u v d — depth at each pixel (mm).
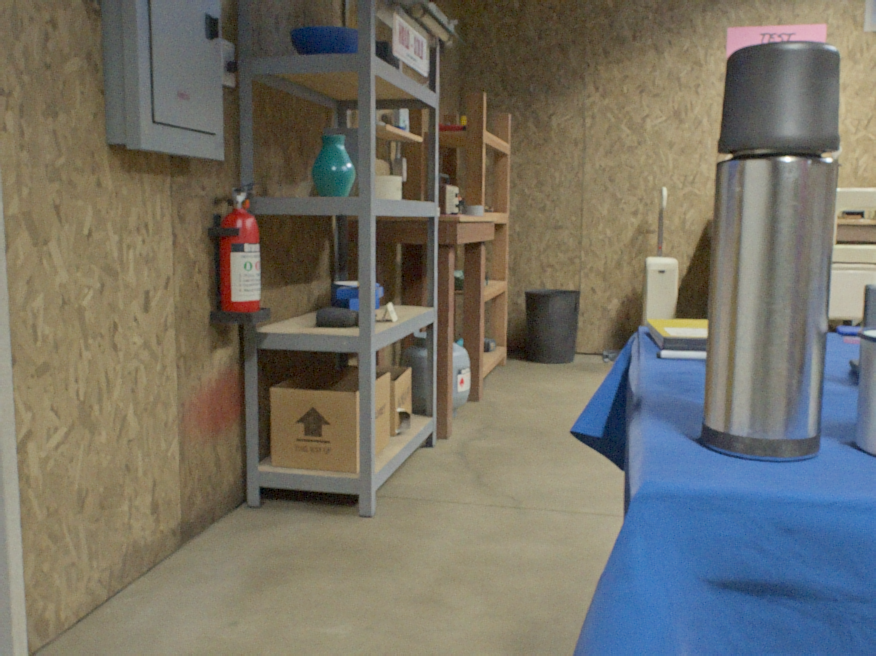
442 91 5141
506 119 5004
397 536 2417
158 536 2182
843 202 3149
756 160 532
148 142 1899
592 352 5649
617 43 5377
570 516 2593
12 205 1626
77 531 1857
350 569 2188
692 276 5452
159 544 2189
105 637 1825
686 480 511
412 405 3784
